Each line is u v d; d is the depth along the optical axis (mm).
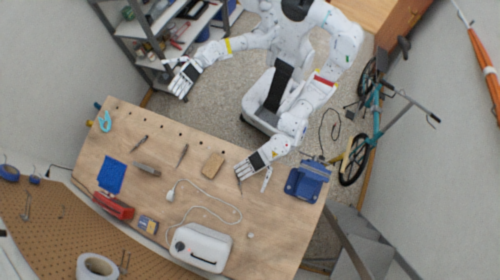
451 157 757
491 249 306
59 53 766
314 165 832
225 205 918
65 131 1074
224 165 958
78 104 1119
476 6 415
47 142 926
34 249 270
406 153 1258
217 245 676
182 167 955
